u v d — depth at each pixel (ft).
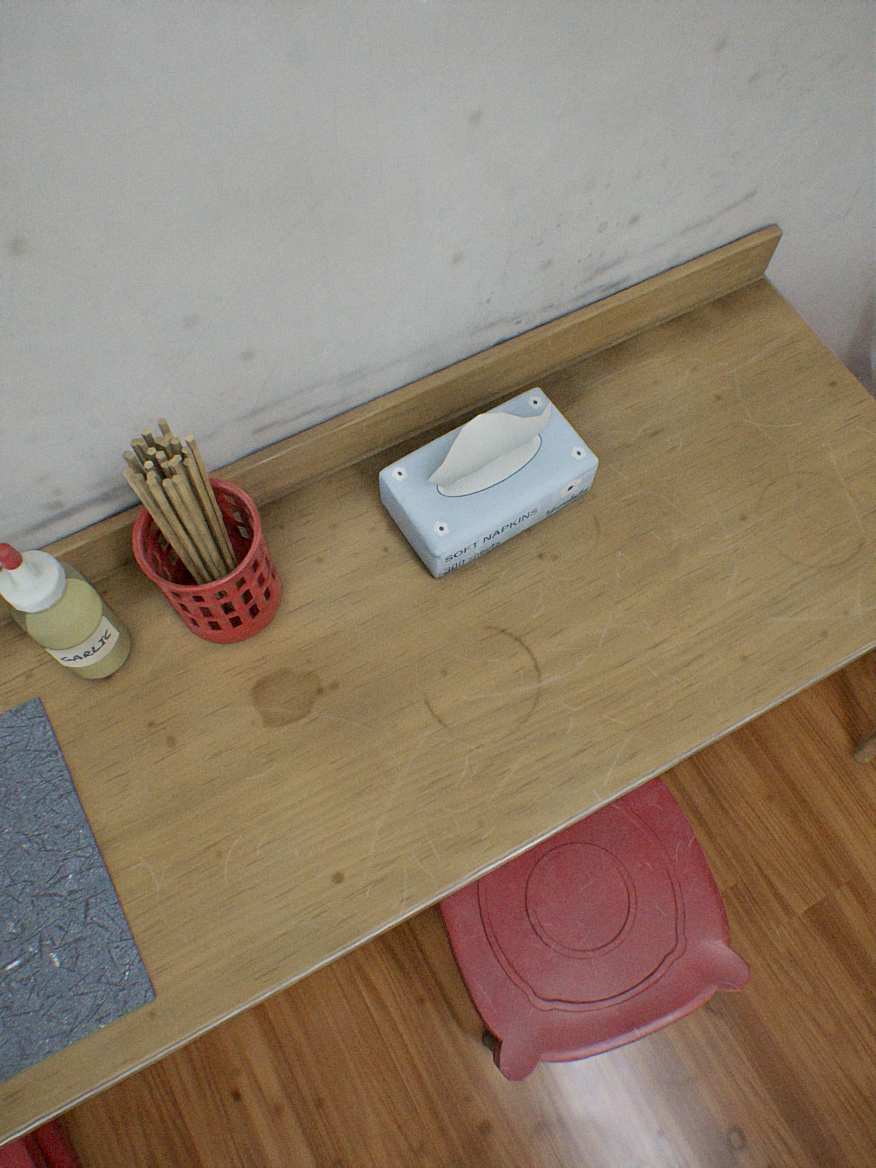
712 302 3.130
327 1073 4.401
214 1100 4.347
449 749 2.496
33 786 2.434
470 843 2.396
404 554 2.731
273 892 2.340
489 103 1.998
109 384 2.139
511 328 2.789
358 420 2.692
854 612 2.672
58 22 1.418
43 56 1.449
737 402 2.965
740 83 2.356
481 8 1.783
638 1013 3.133
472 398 2.909
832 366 3.028
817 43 2.372
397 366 2.659
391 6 1.683
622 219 2.602
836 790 4.981
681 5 2.031
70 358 2.012
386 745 2.498
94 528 2.535
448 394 2.818
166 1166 4.233
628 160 2.396
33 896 2.322
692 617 2.660
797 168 2.830
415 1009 4.520
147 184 1.743
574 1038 3.098
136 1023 2.213
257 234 1.984
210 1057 4.422
